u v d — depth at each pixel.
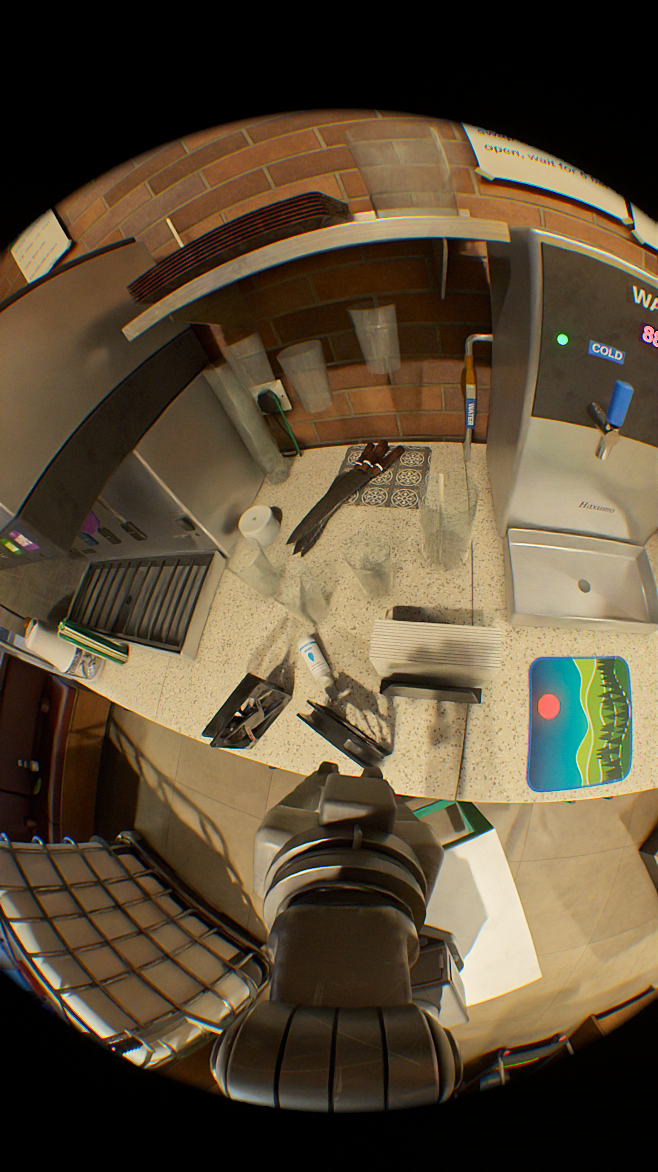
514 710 0.409
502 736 0.399
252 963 0.729
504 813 1.000
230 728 0.427
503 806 1.015
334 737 0.347
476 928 0.379
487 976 0.291
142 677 0.604
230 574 0.650
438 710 0.441
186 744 1.469
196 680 0.564
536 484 0.385
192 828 1.260
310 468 0.731
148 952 0.492
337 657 0.515
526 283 0.148
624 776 0.302
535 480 0.379
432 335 0.437
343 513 0.640
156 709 0.562
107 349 0.250
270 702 0.476
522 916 0.360
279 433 0.754
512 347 0.266
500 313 0.267
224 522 0.627
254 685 0.399
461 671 0.354
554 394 0.244
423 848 0.107
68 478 0.271
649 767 0.289
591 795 0.314
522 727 0.395
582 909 0.632
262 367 0.561
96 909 0.530
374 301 0.389
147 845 1.230
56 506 0.262
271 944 0.058
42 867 0.505
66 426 0.242
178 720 0.538
